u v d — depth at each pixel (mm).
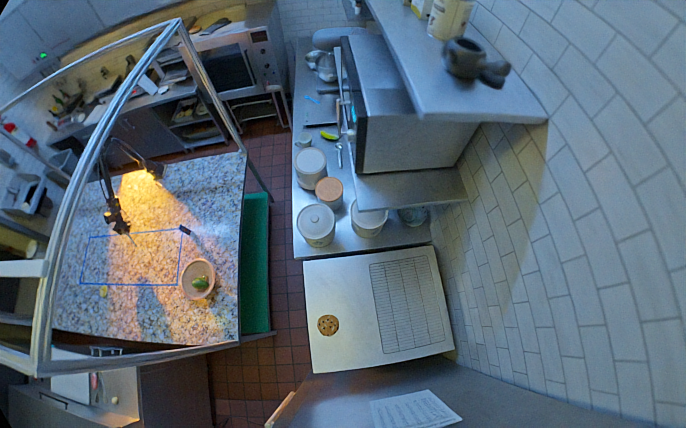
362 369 1134
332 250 1201
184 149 2485
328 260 1089
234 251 1296
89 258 1199
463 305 926
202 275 1193
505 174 610
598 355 309
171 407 1007
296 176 1301
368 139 671
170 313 1115
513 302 605
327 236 1086
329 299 1015
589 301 349
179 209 1395
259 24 1450
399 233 1250
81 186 367
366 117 591
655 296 214
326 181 1219
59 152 1791
